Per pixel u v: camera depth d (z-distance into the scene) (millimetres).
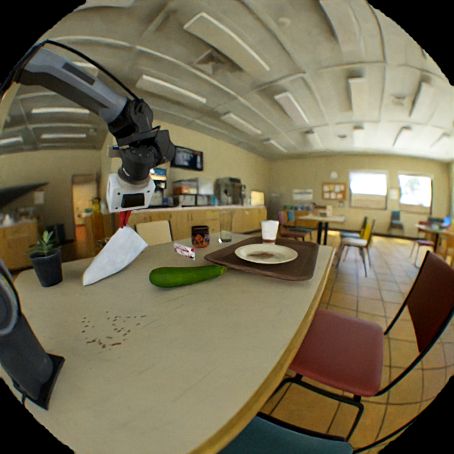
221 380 140
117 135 230
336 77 1409
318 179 5758
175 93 2043
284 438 157
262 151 5522
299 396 518
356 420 167
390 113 1659
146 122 227
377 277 1642
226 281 405
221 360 171
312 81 1667
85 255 2682
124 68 1260
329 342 454
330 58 1083
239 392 123
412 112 1171
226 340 208
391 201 3914
